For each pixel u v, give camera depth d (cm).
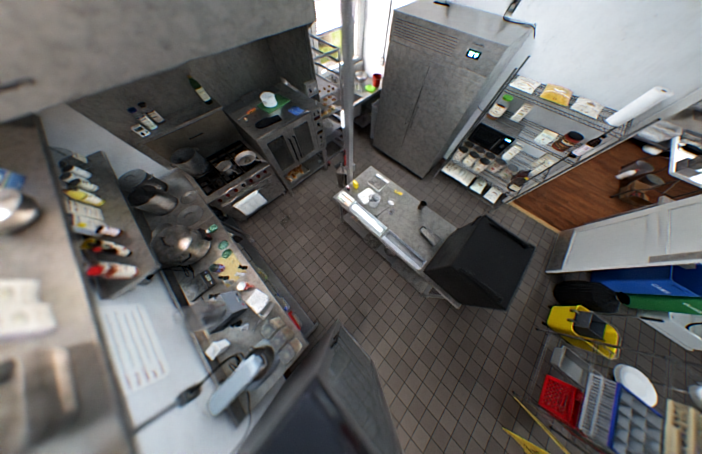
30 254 80.4
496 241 126.8
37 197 94.7
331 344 122.1
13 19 65.5
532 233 280.2
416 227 187.0
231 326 134.1
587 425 136.6
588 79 166.3
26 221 83.9
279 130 196.0
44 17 69.0
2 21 64.5
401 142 291.8
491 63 154.8
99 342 66.1
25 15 66.5
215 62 183.0
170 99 176.5
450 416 181.4
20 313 63.3
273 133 192.9
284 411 72.1
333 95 254.0
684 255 148.3
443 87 194.0
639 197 292.5
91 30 77.3
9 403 53.4
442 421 179.6
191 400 103.8
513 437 171.5
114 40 82.7
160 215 187.0
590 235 233.7
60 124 140.9
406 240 179.9
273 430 63.6
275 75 232.7
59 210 91.2
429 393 189.4
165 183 205.5
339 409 71.1
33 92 76.8
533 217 293.6
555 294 233.6
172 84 171.0
